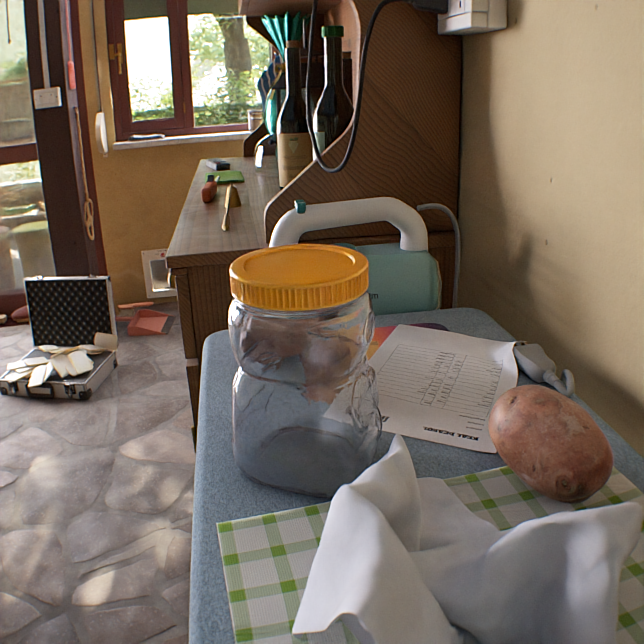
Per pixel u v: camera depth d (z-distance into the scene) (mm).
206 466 428
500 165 727
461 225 883
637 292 482
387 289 713
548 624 232
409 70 794
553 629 226
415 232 727
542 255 646
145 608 1334
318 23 1796
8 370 2330
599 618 203
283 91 1672
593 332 557
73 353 2375
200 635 288
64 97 2443
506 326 756
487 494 387
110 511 1676
